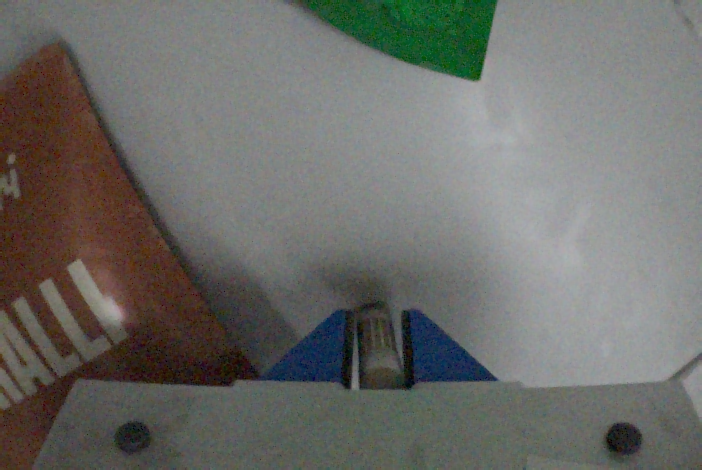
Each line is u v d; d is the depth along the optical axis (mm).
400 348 170
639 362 173
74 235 129
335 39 147
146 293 136
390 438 96
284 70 149
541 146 155
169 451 93
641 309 169
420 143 154
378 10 135
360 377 131
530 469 88
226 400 103
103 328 132
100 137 135
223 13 144
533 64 149
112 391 105
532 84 151
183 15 144
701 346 173
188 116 151
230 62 148
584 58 149
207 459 92
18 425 138
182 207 157
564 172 157
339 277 164
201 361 143
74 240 129
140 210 139
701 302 169
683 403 98
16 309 130
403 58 141
